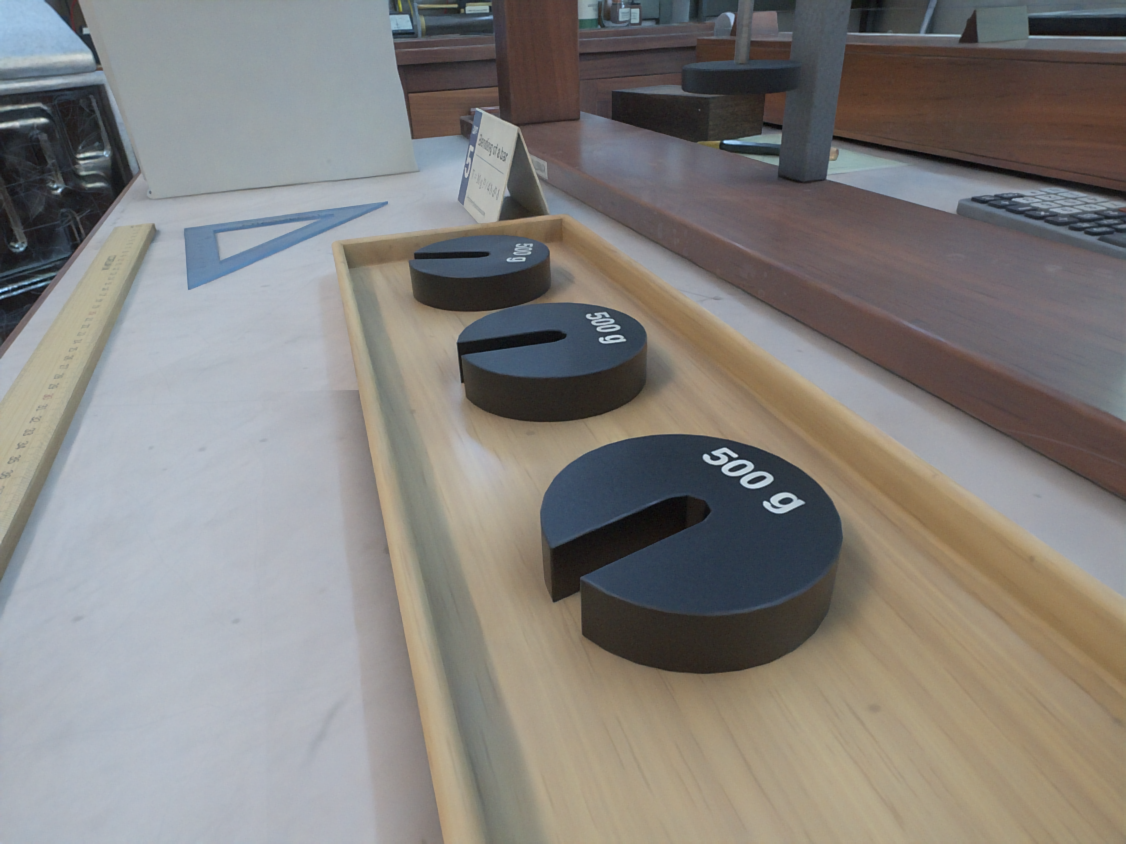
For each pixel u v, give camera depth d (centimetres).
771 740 14.1
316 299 39.2
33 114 92.3
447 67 200.8
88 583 19.8
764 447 23.3
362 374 25.5
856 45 69.6
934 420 25.6
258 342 34.2
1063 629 15.9
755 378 26.2
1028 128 55.3
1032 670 15.3
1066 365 24.0
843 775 13.4
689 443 20.4
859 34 83.6
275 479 23.9
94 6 56.3
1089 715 14.3
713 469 19.2
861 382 28.3
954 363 25.7
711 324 28.6
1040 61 53.5
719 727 14.4
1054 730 14.1
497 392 25.3
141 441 26.5
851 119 72.1
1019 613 16.7
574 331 27.8
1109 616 14.8
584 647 16.4
